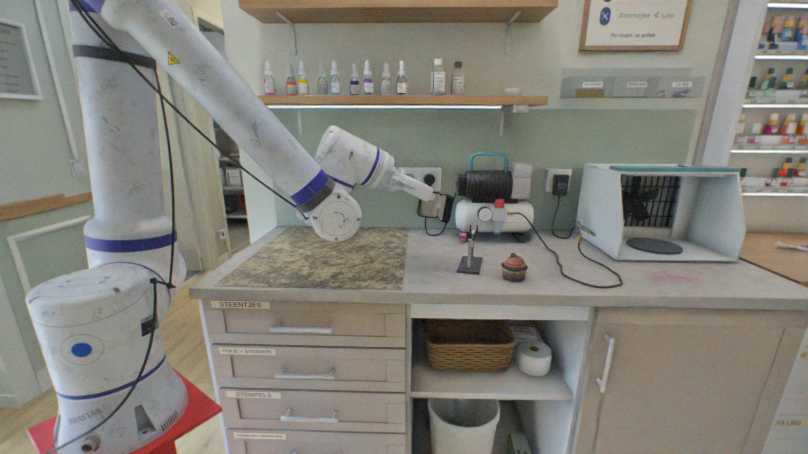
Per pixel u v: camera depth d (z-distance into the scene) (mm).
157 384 665
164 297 729
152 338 630
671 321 882
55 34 1861
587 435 987
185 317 2522
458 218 1220
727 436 978
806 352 1006
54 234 1864
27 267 1738
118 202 710
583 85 1160
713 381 930
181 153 3014
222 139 4794
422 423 1484
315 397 977
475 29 1202
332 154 823
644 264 1036
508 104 1109
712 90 1216
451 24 1200
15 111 1681
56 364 574
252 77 1265
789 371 912
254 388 981
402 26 1206
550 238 1272
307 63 1247
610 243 1086
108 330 583
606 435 989
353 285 891
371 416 994
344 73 1253
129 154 699
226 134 4774
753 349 900
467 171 1203
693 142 1285
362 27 1210
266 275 947
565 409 1043
